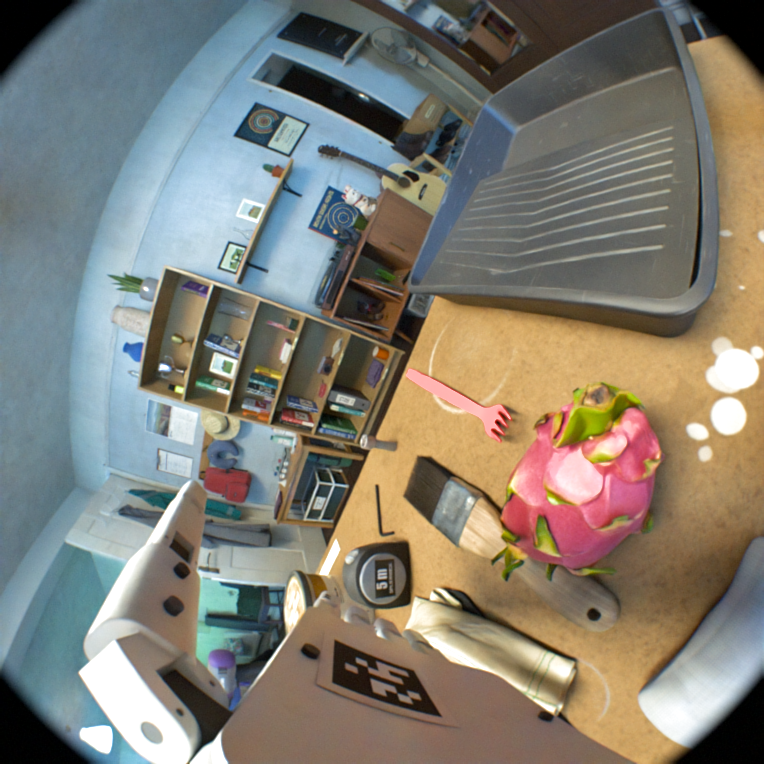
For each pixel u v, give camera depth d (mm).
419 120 1414
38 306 774
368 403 1921
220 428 1675
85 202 850
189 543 61
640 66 84
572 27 423
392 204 1437
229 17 764
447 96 1636
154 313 1226
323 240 1738
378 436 385
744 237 58
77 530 919
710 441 74
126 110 718
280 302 1761
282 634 2467
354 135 1545
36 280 701
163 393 1368
